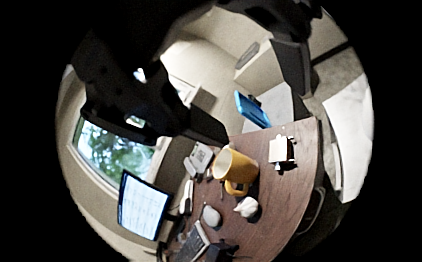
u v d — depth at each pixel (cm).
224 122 86.5
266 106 57.2
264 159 22.0
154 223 30.8
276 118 45.4
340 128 13.5
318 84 59.6
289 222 7.5
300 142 14.9
